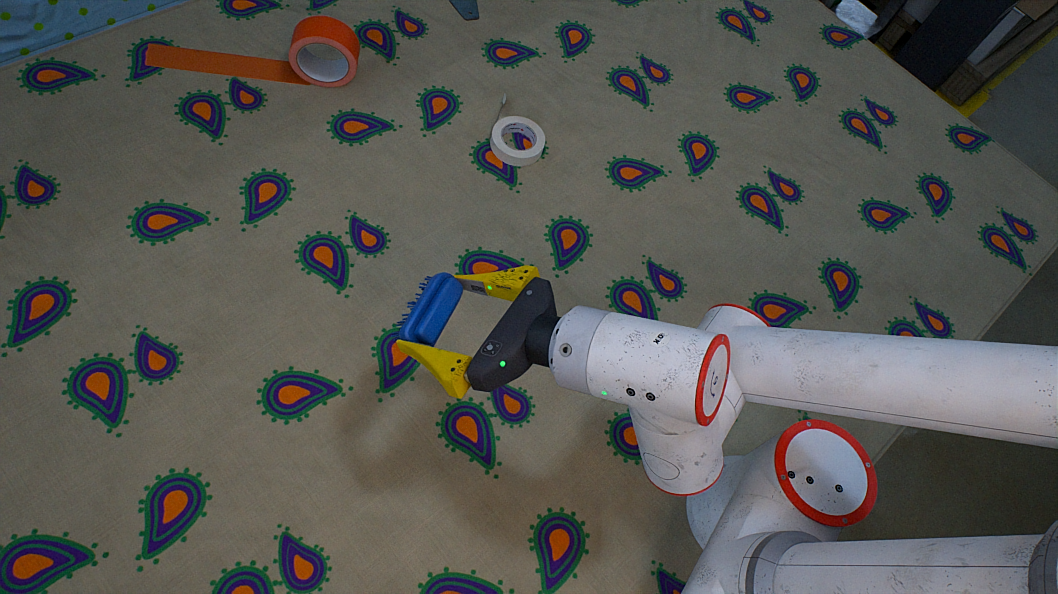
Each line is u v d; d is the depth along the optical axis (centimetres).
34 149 103.1
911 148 137.2
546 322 67.3
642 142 125.3
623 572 89.3
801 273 117.5
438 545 86.9
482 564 86.8
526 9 136.7
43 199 99.6
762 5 150.6
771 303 113.5
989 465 194.1
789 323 112.2
